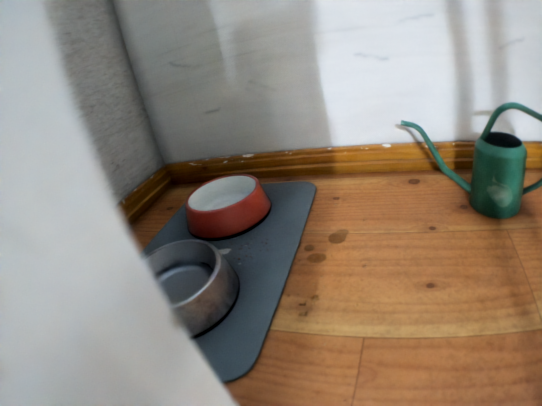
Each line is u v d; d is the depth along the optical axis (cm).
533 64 37.8
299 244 48.4
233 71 62.4
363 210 51.8
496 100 45.4
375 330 31.1
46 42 6.0
